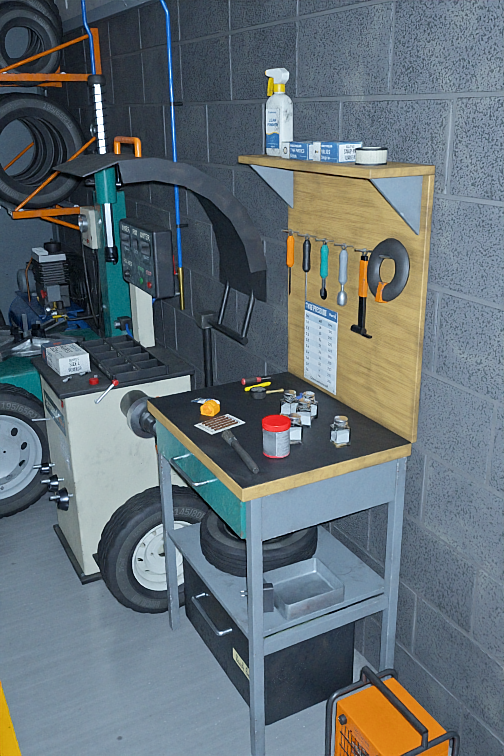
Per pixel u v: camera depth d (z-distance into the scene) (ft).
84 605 9.179
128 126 11.998
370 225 6.613
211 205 8.500
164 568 8.988
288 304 8.195
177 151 10.385
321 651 7.112
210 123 9.291
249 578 6.286
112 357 9.789
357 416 7.213
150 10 10.350
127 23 11.233
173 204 10.864
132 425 8.651
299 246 7.766
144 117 11.292
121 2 10.923
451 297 5.944
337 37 6.671
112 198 10.525
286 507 6.187
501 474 5.799
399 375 6.624
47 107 13.222
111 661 8.240
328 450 6.508
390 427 6.887
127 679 7.976
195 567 7.586
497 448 5.787
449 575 6.606
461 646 6.636
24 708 7.609
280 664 6.896
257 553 6.172
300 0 7.078
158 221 11.547
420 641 7.197
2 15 12.180
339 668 7.313
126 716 7.489
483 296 5.636
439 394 6.294
